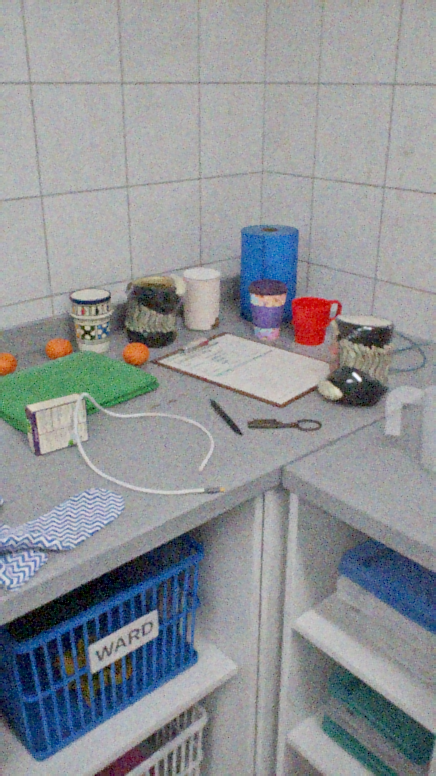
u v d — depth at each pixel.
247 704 1.210
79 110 1.333
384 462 1.004
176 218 1.568
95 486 0.942
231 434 1.081
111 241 1.472
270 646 1.162
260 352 1.394
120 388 1.191
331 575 1.153
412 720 1.108
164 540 0.880
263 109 1.640
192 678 1.171
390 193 1.460
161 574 1.050
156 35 1.393
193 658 1.185
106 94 1.360
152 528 0.859
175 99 1.469
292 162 1.638
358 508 0.899
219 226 1.661
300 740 1.210
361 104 1.454
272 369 1.313
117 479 0.958
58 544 0.801
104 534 0.843
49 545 0.800
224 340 1.457
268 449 1.038
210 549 1.164
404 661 1.021
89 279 1.465
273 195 1.712
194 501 0.909
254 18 1.541
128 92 1.390
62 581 0.787
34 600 0.768
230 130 1.593
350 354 1.146
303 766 1.308
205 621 1.242
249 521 1.059
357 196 1.525
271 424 1.097
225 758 1.326
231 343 1.441
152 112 1.441
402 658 1.025
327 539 1.108
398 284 1.506
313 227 1.643
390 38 1.365
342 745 1.188
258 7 1.539
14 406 1.122
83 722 1.051
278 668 1.203
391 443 1.057
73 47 1.286
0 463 0.997
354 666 1.030
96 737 1.065
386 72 1.391
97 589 1.299
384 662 1.036
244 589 1.120
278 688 1.225
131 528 0.854
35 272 1.376
